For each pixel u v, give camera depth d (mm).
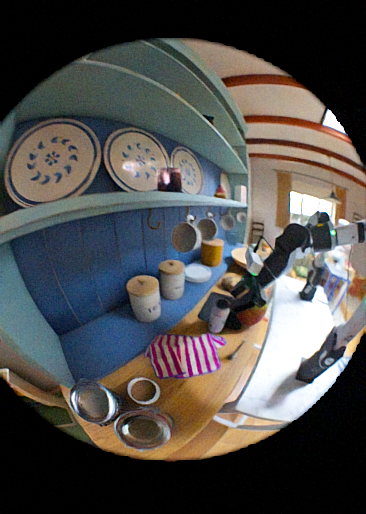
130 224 412
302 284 472
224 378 194
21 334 77
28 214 79
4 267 96
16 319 84
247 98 455
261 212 2390
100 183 298
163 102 188
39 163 139
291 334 245
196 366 242
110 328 340
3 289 76
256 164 2068
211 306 462
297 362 139
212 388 173
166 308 443
